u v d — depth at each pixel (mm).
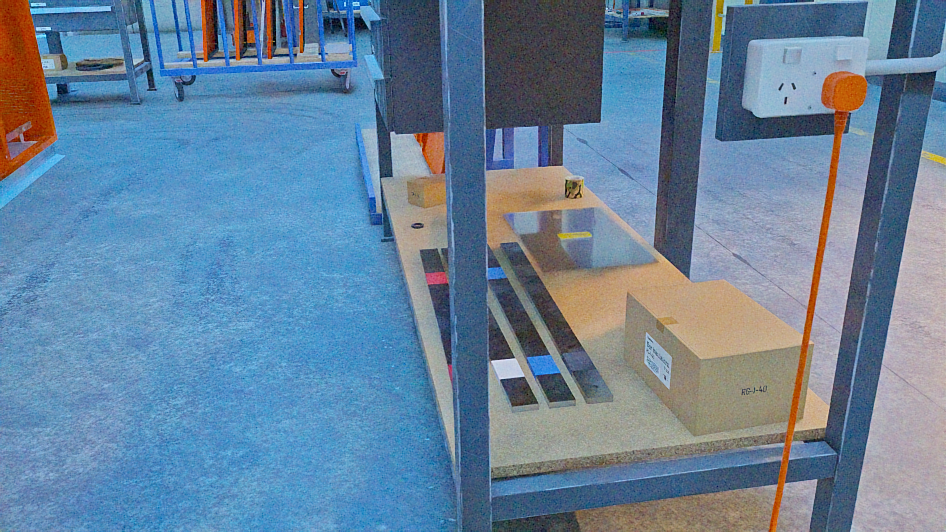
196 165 3422
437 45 1853
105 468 1427
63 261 2391
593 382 1247
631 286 1614
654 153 3431
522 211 2080
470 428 992
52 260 2401
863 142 3527
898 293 2041
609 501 1074
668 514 1278
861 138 3596
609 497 1072
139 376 1733
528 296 1568
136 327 1960
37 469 1429
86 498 1350
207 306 2065
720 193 2873
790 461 1101
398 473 1394
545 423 1162
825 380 1651
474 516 1042
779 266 2226
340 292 2129
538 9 1861
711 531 1239
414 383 1678
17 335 1934
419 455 1441
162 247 2484
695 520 1264
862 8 856
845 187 2906
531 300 1543
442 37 838
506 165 3241
